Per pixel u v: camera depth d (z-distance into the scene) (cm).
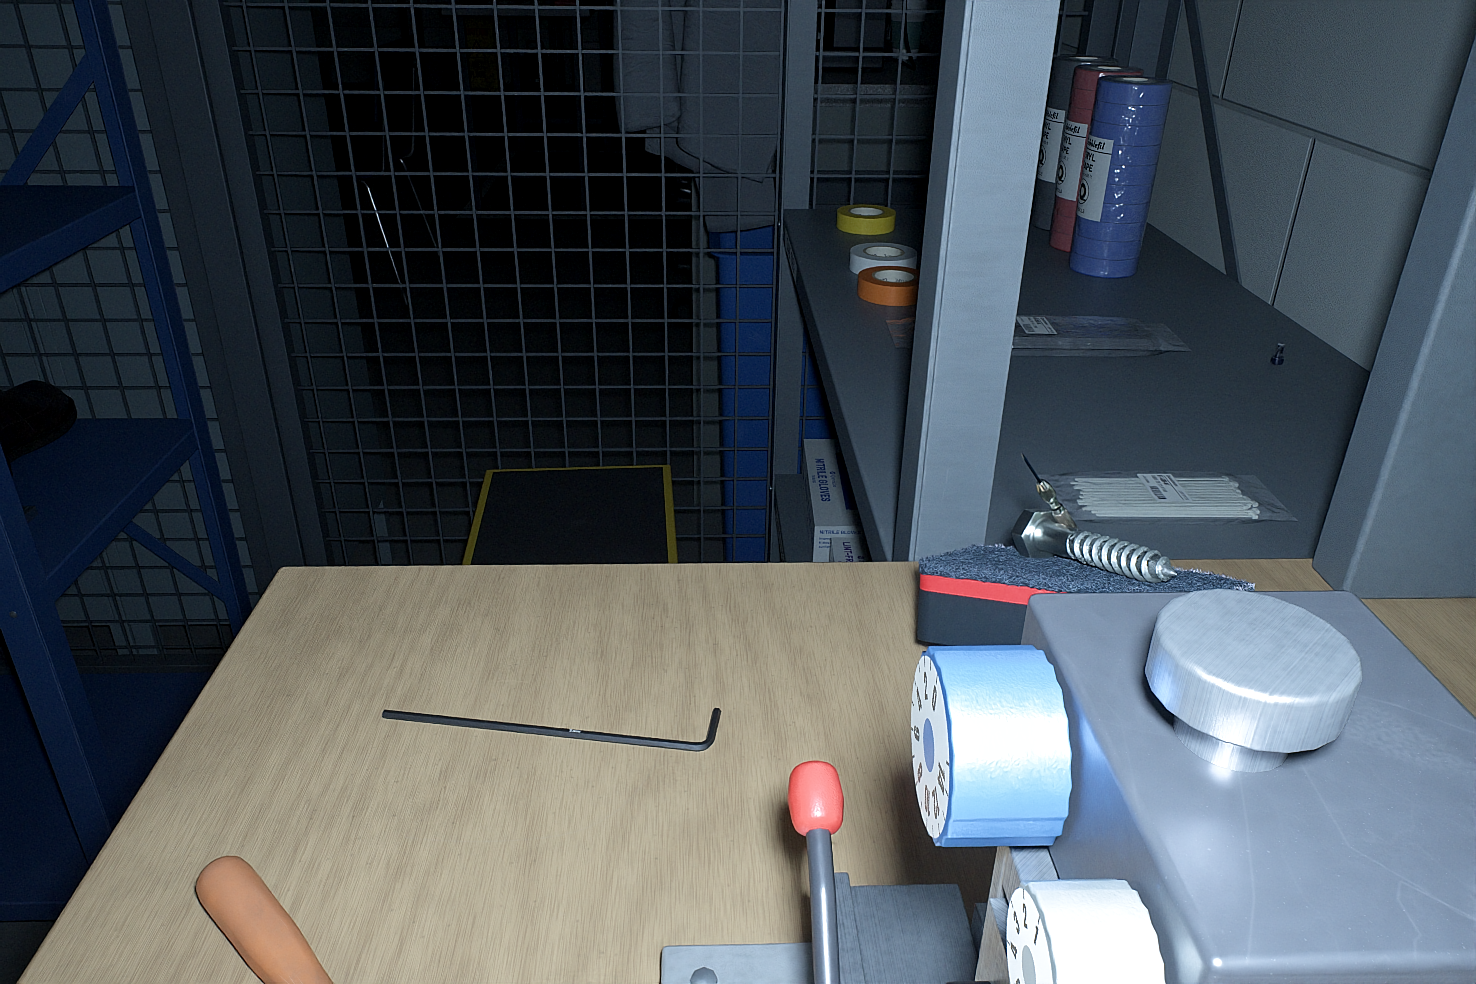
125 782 148.4
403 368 316.1
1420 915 10.6
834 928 22.7
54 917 131.5
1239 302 105.1
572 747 40.0
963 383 50.1
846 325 97.8
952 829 13.9
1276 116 106.5
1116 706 13.4
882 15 214.1
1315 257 99.9
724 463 172.8
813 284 108.6
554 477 148.4
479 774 38.6
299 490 158.9
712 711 41.6
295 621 46.8
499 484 146.3
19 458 138.2
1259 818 11.8
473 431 278.4
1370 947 10.3
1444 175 42.2
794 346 145.7
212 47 130.4
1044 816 13.7
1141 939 11.0
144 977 31.1
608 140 599.6
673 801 37.6
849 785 38.4
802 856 35.5
